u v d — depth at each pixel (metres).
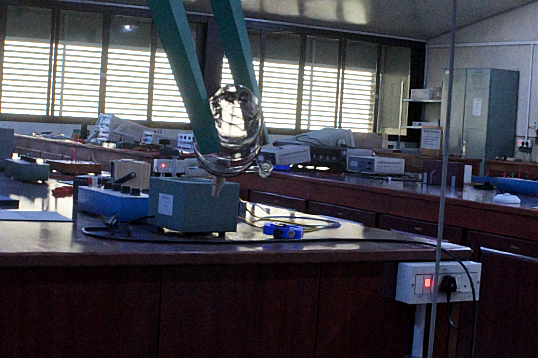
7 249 1.929
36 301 1.933
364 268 2.308
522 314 3.912
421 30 13.401
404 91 14.563
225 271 2.132
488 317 4.083
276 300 2.200
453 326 2.334
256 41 13.919
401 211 4.610
